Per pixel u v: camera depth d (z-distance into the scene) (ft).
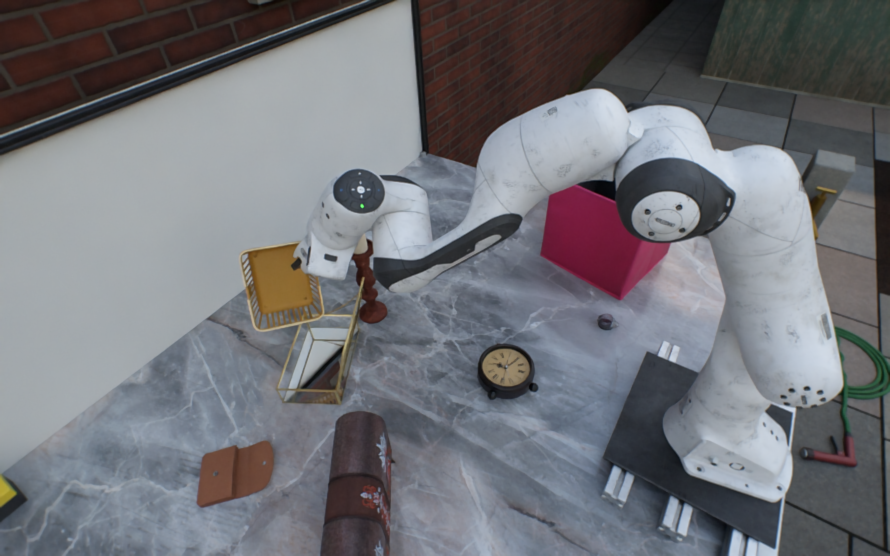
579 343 3.756
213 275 3.980
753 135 12.123
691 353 3.651
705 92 14.131
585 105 1.735
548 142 1.794
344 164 4.866
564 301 4.094
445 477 3.009
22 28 3.266
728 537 2.658
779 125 12.473
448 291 4.228
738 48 13.979
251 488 2.978
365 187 2.155
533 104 11.697
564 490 2.927
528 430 3.227
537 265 4.442
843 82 13.146
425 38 7.112
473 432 3.229
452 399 3.422
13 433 3.088
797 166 10.971
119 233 3.204
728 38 13.967
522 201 1.980
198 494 2.931
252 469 3.067
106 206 3.073
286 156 4.186
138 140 3.095
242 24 4.600
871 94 12.958
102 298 3.264
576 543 2.708
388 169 5.542
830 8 12.382
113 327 3.404
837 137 11.900
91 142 2.872
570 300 4.100
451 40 7.711
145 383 3.608
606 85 14.739
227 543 2.767
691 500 2.717
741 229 1.791
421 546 2.722
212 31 4.378
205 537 2.794
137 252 3.357
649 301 4.062
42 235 2.829
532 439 3.178
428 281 2.369
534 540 2.727
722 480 2.765
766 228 1.749
